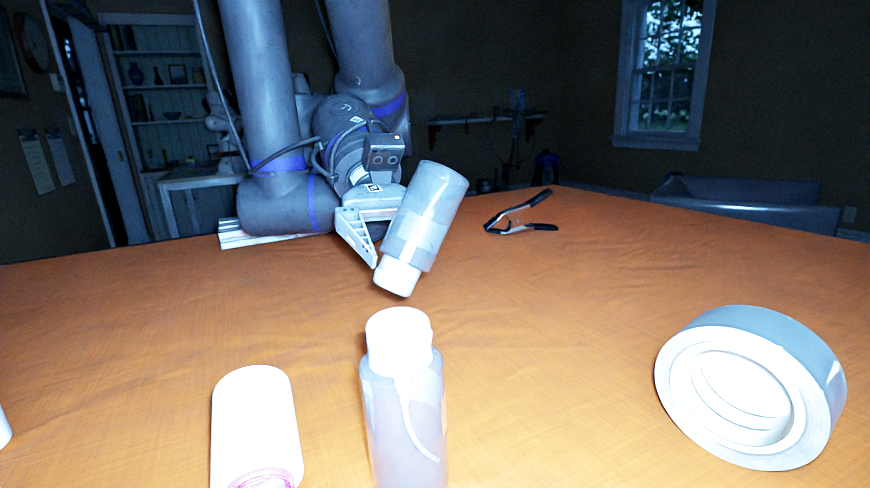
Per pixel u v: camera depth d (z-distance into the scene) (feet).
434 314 1.976
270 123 2.108
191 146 14.169
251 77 2.024
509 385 1.439
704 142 12.973
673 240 2.815
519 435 1.217
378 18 2.549
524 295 2.121
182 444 1.254
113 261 3.051
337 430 1.277
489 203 4.228
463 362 1.586
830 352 0.992
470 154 17.153
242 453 0.940
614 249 2.707
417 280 2.388
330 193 2.236
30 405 1.472
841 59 9.735
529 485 1.053
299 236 3.387
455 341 1.734
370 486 1.077
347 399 1.415
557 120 18.451
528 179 18.627
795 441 0.957
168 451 1.229
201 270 2.755
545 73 17.604
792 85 10.682
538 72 17.457
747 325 1.009
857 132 9.705
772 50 10.941
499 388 1.427
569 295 2.092
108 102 11.756
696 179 7.937
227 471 0.921
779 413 1.108
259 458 0.937
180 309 2.184
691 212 3.477
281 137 2.150
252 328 1.940
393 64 2.936
